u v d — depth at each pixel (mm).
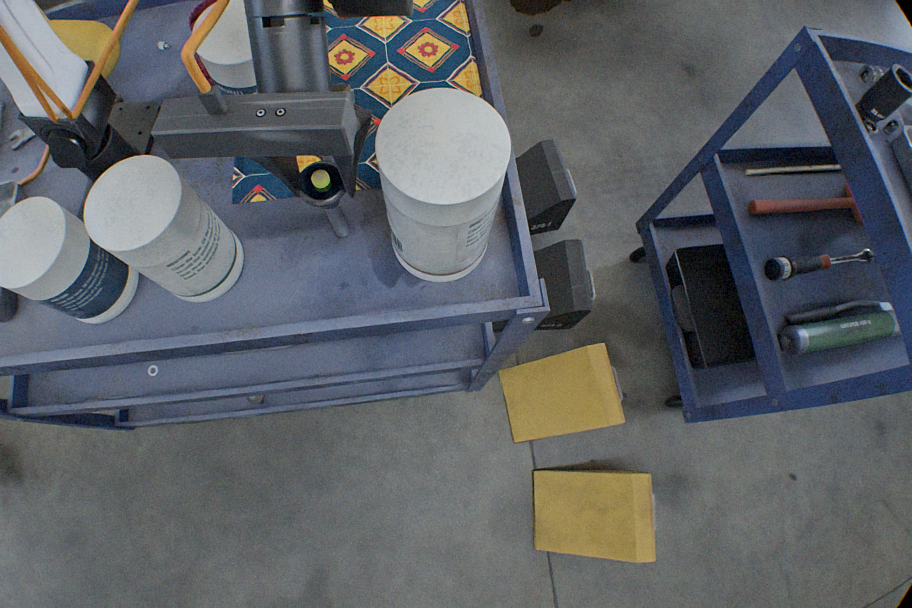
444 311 465
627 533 1045
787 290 912
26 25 315
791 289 913
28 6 310
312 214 535
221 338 451
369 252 524
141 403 760
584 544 1108
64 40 540
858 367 868
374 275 516
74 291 419
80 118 406
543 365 1234
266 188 542
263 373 819
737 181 984
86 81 403
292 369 823
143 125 555
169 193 373
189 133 268
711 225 1313
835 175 1002
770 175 992
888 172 626
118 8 615
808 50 644
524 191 1357
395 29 618
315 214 536
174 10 628
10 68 335
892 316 845
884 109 605
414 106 360
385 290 511
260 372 820
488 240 532
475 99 372
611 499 1092
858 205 606
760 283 856
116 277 465
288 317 499
